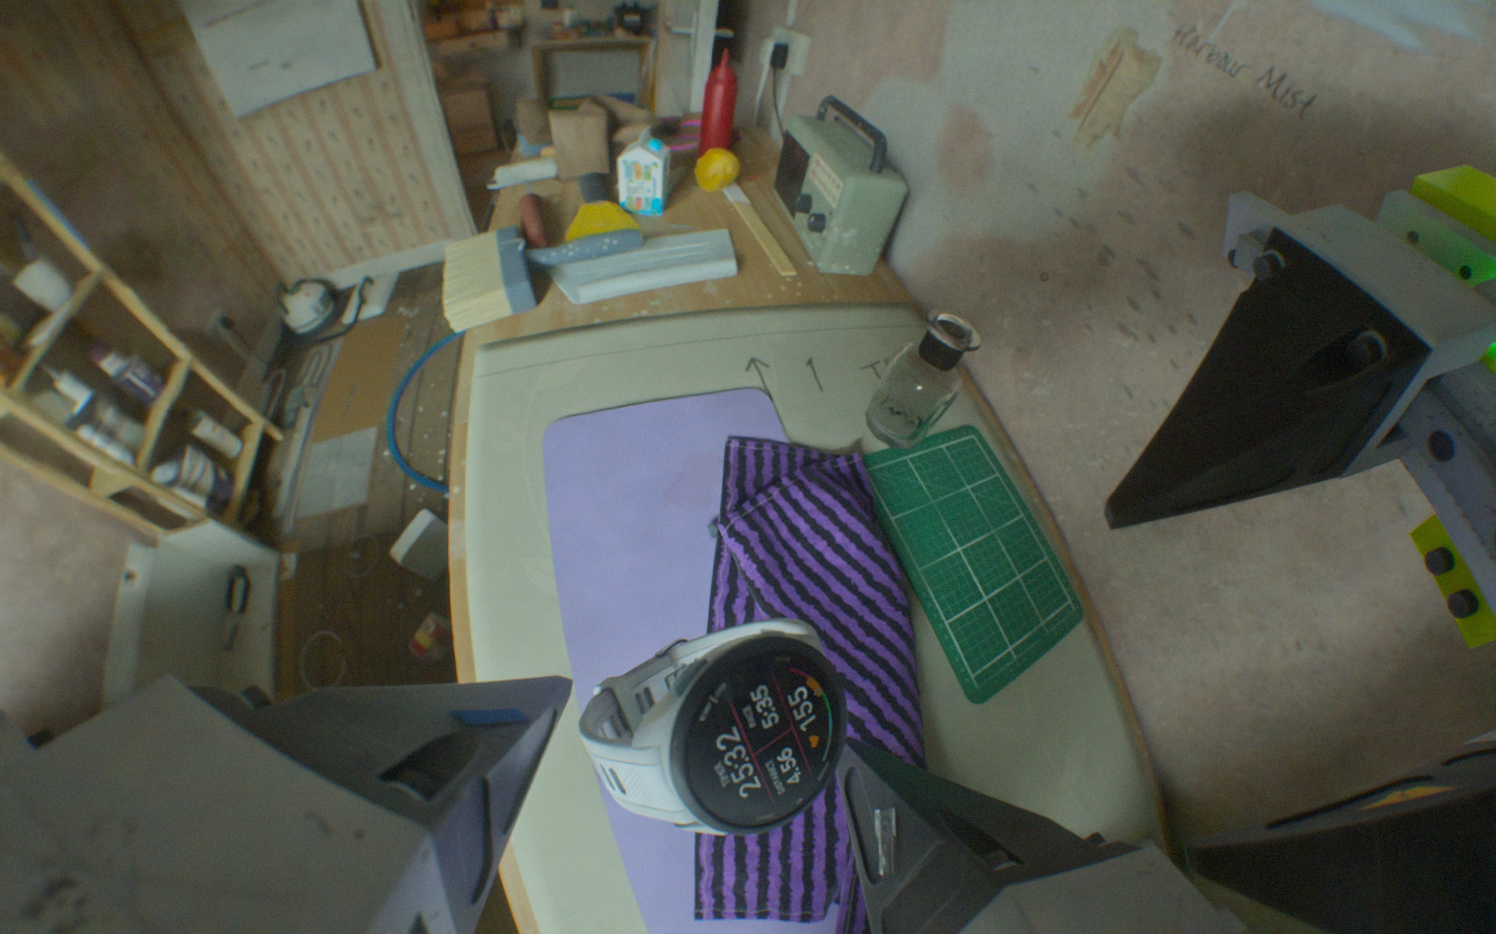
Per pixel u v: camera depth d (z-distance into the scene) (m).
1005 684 0.296
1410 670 0.091
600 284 0.392
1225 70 0.121
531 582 0.270
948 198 0.424
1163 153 0.193
